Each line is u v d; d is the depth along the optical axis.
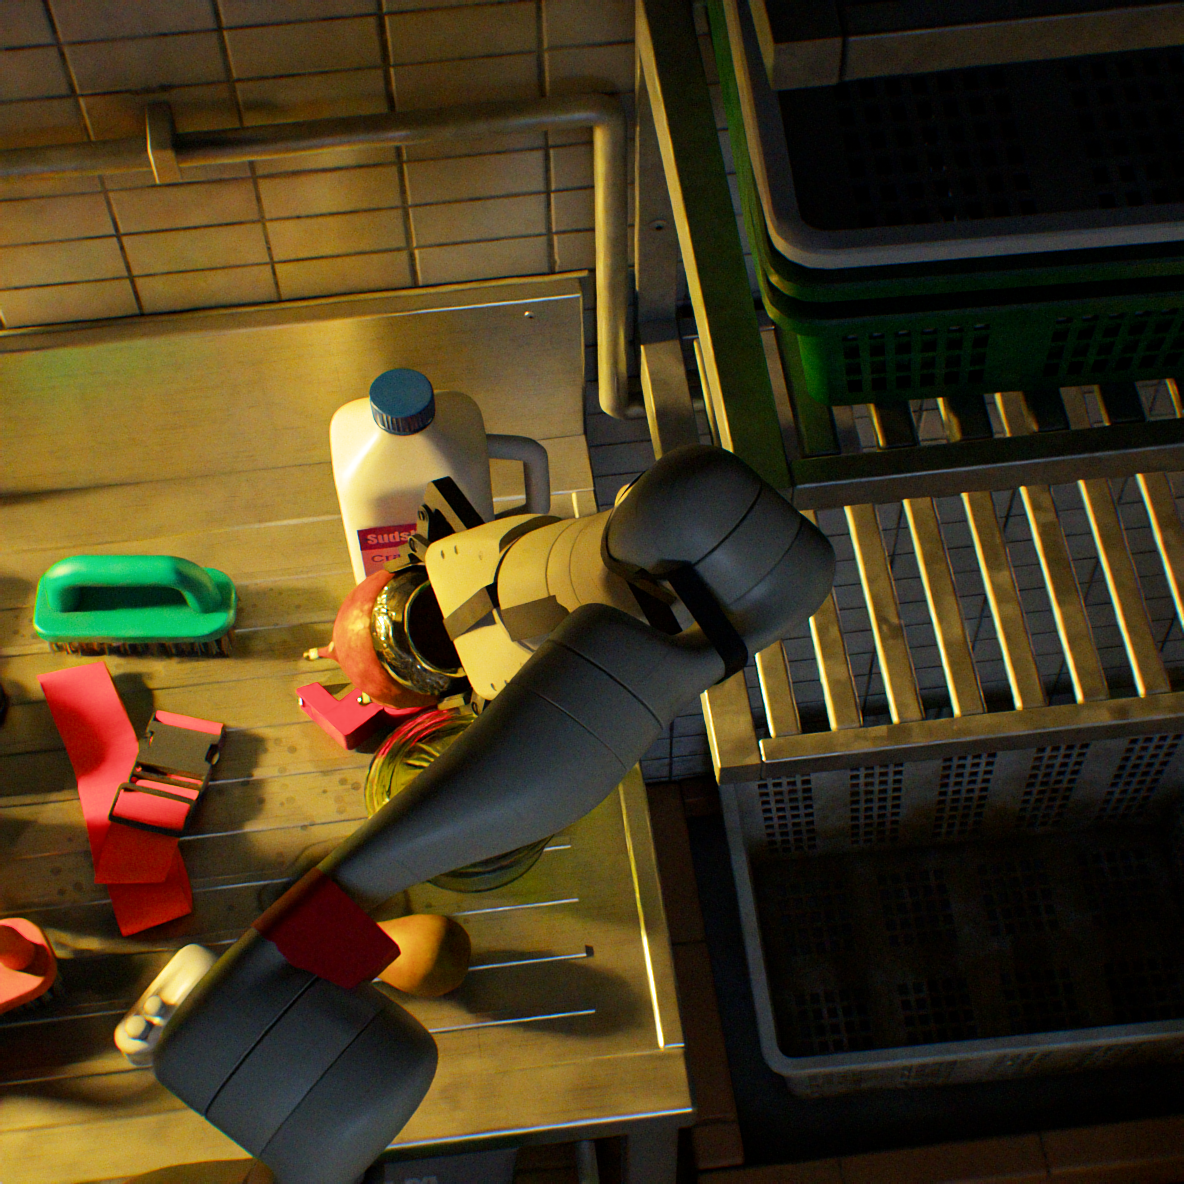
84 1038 1.742
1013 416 1.823
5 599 1.925
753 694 2.511
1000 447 1.367
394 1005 1.082
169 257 1.759
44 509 1.966
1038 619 2.440
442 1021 1.742
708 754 2.628
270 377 1.869
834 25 1.036
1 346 1.804
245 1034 1.045
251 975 1.056
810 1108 2.526
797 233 1.207
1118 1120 2.477
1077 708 1.697
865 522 1.777
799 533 1.137
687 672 1.116
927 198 1.379
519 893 1.795
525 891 1.795
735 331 1.410
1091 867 2.657
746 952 2.382
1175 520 1.775
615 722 1.102
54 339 1.807
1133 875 2.652
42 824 1.827
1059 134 1.402
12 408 1.863
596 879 1.800
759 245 1.259
